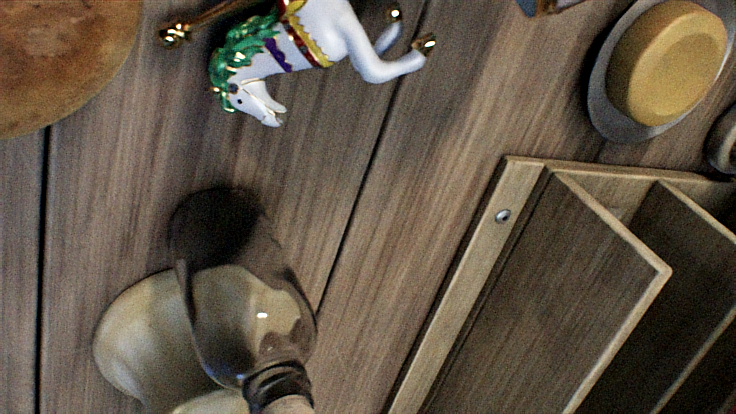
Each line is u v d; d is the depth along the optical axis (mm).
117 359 260
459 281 327
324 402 357
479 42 252
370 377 360
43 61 138
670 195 325
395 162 272
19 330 248
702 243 309
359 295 314
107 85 205
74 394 280
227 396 237
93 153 217
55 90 145
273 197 258
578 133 306
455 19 241
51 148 210
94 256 241
